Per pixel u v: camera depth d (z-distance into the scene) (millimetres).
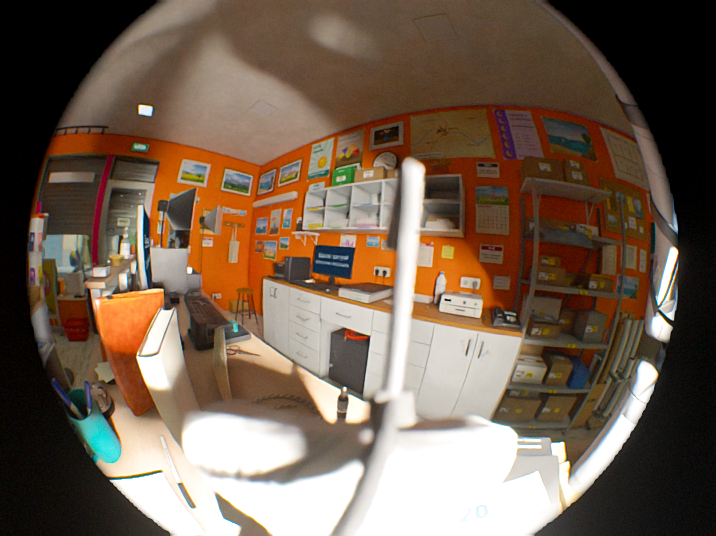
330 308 1633
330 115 1975
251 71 1104
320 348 1733
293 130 2305
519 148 1174
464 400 985
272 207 3167
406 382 1235
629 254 477
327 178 2446
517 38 353
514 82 821
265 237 3268
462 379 1014
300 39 824
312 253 2576
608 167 547
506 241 1332
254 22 539
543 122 953
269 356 507
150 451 81
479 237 1470
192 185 2484
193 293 880
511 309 1293
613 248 637
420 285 1778
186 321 589
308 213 2211
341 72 1253
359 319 1469
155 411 167
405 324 52
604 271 717
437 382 1108
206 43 566
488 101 1222
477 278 1481
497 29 378
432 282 1714
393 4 461
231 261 3253
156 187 1951
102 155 919
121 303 159
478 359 971
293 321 1919
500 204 1342
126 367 143
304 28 710
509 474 88
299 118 2024
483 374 939
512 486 65
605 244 630
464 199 1467
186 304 741
